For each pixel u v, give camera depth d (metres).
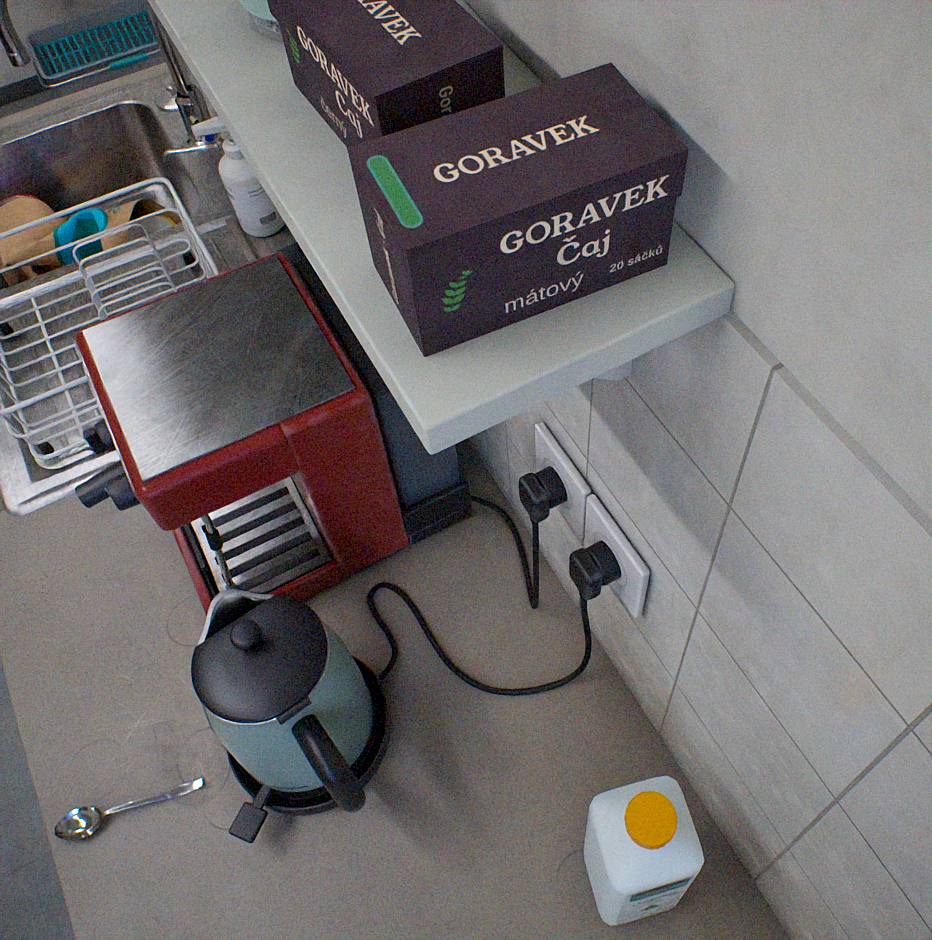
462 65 0.437
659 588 0.730
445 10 0.459
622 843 0.685
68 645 0.996
